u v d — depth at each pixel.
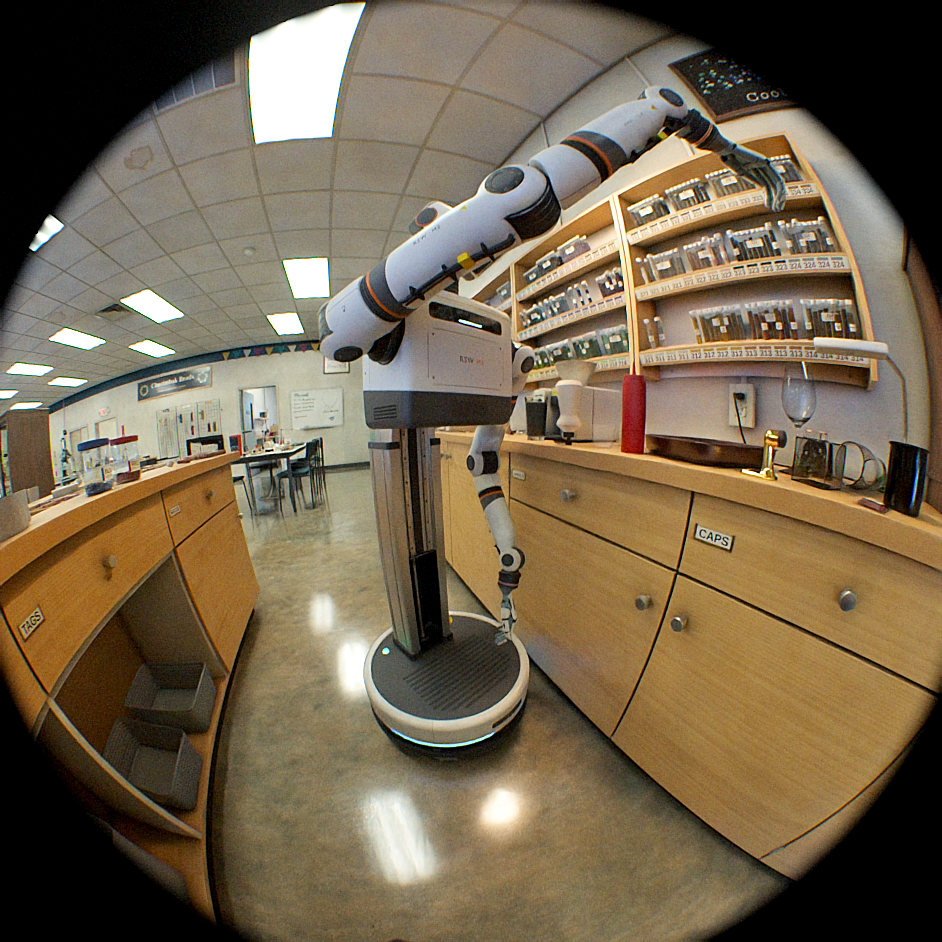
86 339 1.372
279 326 4.279
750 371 0.566
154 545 0.503
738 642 0.333
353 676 0.995
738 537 0.350
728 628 0.355
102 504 0.286
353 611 1.434
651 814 0.385
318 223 1.804
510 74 0.450
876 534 0.128
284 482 5.007
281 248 2.025
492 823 0.455
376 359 0.469
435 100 0.666
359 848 0.340
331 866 0.260
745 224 0.386
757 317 0.452
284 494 3.992
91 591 0.226
